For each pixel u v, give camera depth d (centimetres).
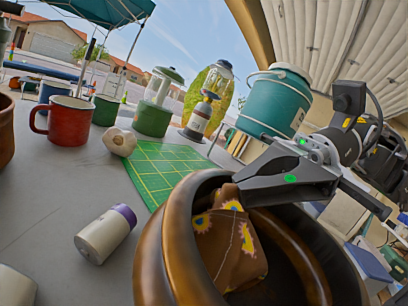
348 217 192.3
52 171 14.3
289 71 39.6
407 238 92.0
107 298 7.0
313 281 11.5
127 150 25.4
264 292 10.2
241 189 11.2
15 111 17.6
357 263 69.9
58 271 6.4
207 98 66.5
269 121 40.6
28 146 14.3
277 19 115.4
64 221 10.4
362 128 12.6
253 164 13.7
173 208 7.8
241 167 61.7
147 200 19.5
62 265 7.0
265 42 170.1
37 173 12.4
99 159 22.5
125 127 42.7
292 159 13.5
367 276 54.9
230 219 9.8
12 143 9.0
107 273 8.8
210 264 8.3
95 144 25.8
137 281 5.8
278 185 10.5
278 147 15.3
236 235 9.7
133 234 13.9
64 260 7.5
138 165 26.7
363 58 95.7
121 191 18.8
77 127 20.2
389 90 100.6
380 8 40.4
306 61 166.2
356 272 7.2
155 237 8.4
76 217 11.6
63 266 7.0
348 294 6.0
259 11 125.5
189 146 54.7
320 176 9.9
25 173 11.0
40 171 12.9
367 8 48.9
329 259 10.5
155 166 29.5
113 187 18.7
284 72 36.6
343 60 119.6
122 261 10.6
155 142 42.3
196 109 66.5
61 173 15.1
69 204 12.3
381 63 82.1
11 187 8.4
